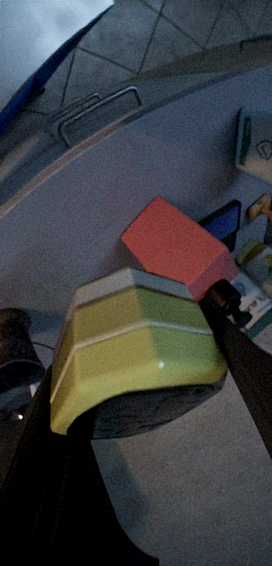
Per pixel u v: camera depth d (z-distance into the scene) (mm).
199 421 432
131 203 247
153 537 307
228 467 351
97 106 223
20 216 189
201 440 407
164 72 476
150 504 356
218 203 321
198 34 646
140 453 436
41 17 99
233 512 290
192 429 428
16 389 422
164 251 220
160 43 638
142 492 378
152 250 230
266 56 295
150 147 204
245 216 387
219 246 183
